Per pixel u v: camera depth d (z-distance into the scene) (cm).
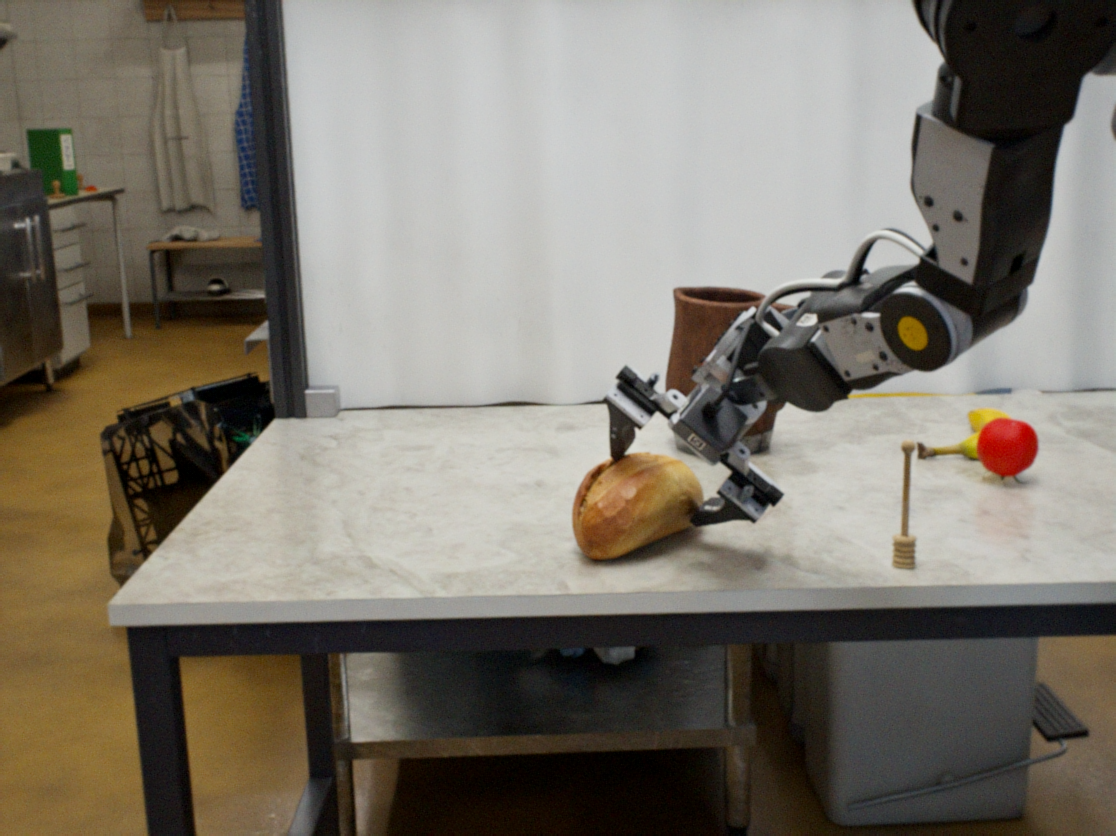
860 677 205.3
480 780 229.3
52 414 517.2
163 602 111.9
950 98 77.6
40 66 719.2
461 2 170.1
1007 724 208.2
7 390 564.5
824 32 170.6
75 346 593.6
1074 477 140.3
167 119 720.5
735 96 173.6
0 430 493.3
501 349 181.3
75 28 715.4
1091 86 172.0
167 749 115.6
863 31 170.9
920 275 86.1
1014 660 205.7
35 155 618.0
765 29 171.1
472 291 178.2
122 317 748.6
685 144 174.7
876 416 169.0
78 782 232.4
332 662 198.4
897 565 115.1
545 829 213.4
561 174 174.2
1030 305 179.0
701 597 111.2
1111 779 223.9
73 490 412.3
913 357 88.5
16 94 721.7
